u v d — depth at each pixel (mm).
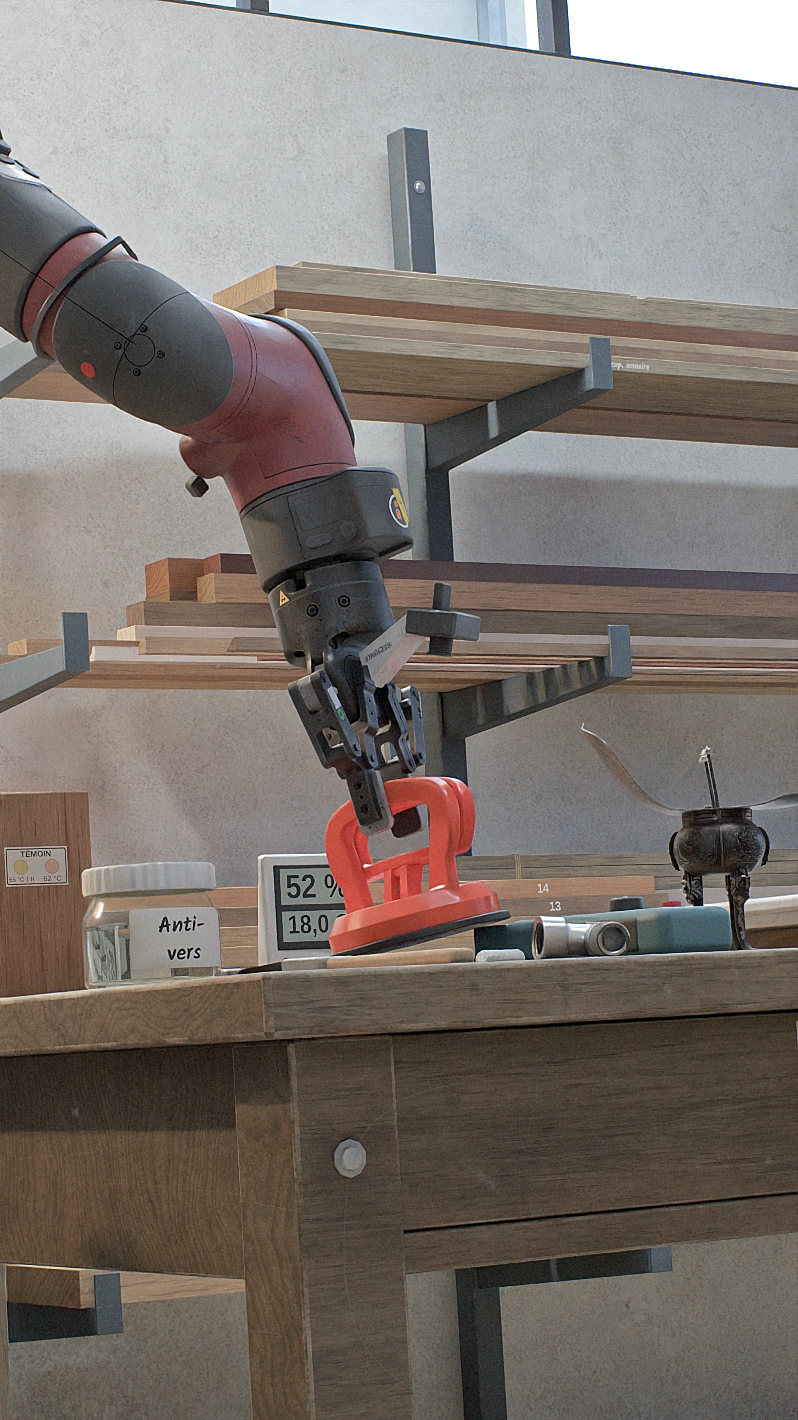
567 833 4204
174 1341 3806
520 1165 1738
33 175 1998
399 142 4124
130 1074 1836
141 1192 1824
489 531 4195
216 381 1931
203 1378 3821
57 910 2094
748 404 4064
